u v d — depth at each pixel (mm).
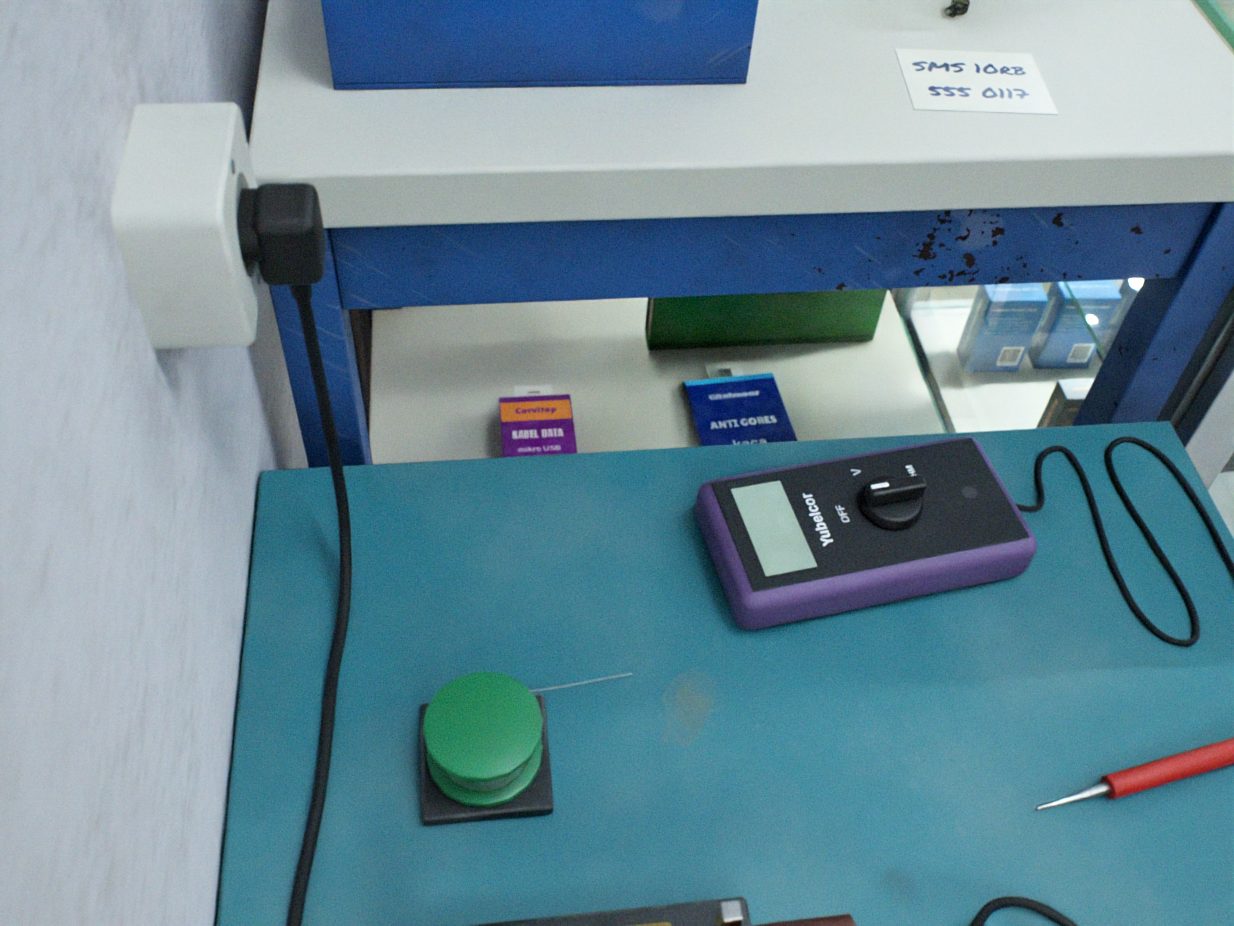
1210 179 663
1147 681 630
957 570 638
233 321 472
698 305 1188
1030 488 711
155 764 449
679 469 703
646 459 706
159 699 460
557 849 551
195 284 456
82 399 389
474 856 547
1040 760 596
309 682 598
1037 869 560
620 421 1169
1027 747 600
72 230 388
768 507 646
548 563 654
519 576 647
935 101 662
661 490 692
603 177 610
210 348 582
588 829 558
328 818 554
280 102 623
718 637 630
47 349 359
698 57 645
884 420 1192
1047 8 738
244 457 652
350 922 524
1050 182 650
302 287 505
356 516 666
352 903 529
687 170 614
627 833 558
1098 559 680
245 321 474
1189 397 807
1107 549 681
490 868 543
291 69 643
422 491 680
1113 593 665
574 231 642
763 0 722
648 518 678
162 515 478
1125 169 650
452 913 529
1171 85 690
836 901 544
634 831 559
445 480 686
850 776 584
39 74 365
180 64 552
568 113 633
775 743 593
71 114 393
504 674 565
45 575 348
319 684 597
